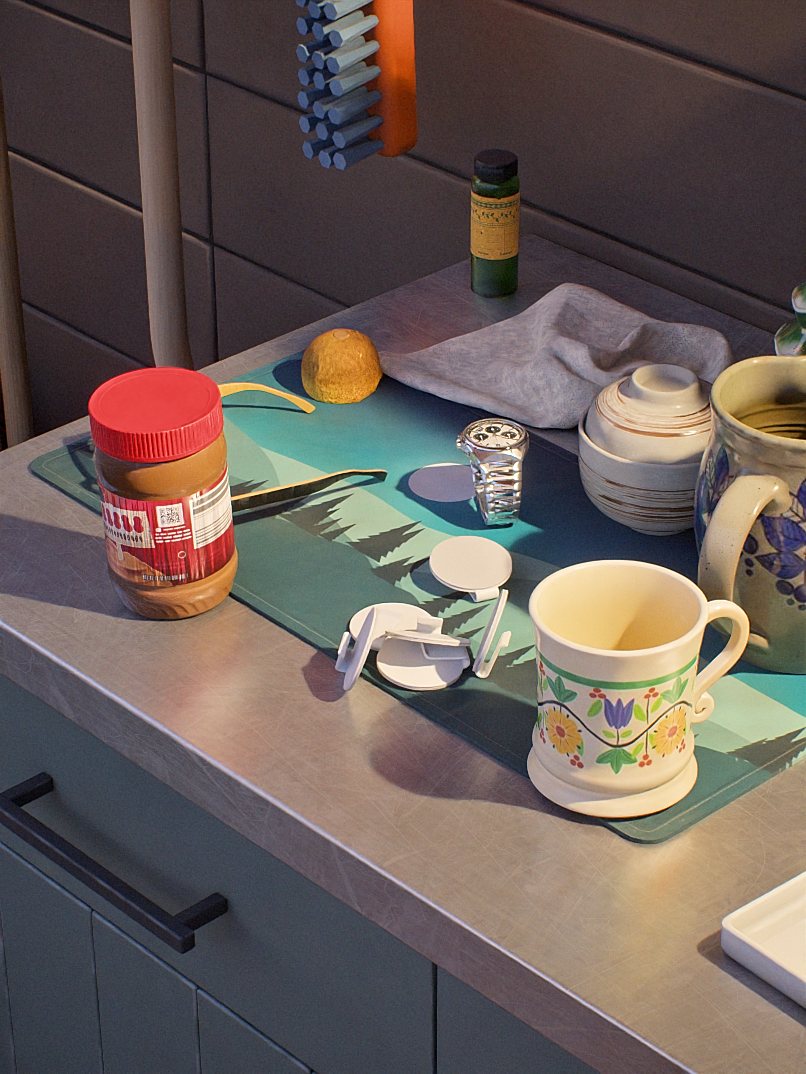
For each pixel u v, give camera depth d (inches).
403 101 78.74
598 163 77.21
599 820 55.51
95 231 97.05
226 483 61.32
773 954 50.87
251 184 89.38
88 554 64.65
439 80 80.87
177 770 58.62
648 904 53.25
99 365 100.07
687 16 72.75
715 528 56.72
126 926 64.66
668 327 72.15
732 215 74.14
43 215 99.16
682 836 55.11
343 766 57.25
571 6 75.78
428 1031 56.66
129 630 61.80
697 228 75.28
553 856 54.58
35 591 63.25
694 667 54.74
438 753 57.63
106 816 63.47
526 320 74.94
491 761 57.38
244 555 64.36
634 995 50.94
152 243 88.61
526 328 74.55
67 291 99.78
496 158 74.81
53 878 66.53
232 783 57.16
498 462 64.68
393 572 63.67
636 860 54.45
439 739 58.07
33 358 103.26
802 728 58.15
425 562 64.04
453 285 77.07
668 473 62.83
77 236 98.01
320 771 57.10
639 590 56.25
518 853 54.67
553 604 55.77
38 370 103.31
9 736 65.58
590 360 69.80
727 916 51.79
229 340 93.41
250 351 73.64
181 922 59.98
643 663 53.45
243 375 72.21
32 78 96.63
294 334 74.50
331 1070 60.10
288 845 56.41
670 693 54.29
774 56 71.02
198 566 61.33
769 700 59.06
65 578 63.73
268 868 59.01
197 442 59.81
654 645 56.56
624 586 56.30
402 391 71.38
